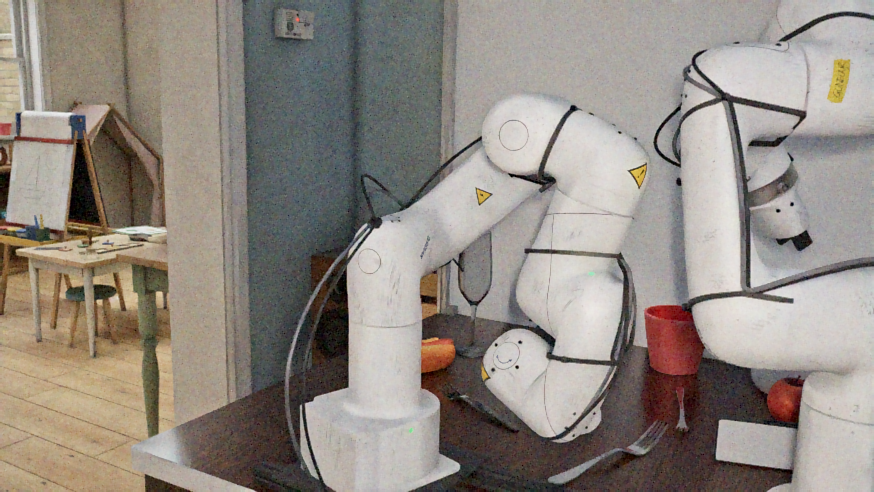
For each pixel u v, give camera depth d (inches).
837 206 48.66
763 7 49.08
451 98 60.46
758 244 51.34
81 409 129.40
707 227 24.11
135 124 268.91
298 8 84.11
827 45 25.50
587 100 55.69
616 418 43.36
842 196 48.44
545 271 29.09
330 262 84.16
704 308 23.96
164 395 136.22
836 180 48.47
